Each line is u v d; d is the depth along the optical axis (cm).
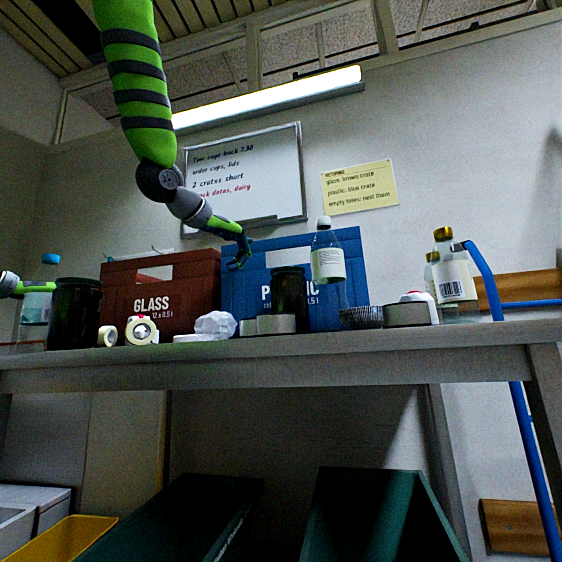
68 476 107.0
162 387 44.0
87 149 147.9
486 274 69.7
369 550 68.4
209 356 40.2
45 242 139.4
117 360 43.7
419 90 109.3
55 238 138.4
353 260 64.2
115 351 44.1
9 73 141.9
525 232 88.8
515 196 92.0
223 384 41.8
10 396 53.5
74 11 145.1
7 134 138.0
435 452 81.2
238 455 94.1
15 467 113.5
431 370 35.7
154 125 39.3
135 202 131.2
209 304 70.8
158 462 93.1
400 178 102.9
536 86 98.7
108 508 100.6
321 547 56.0
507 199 92.4
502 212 91.8
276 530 86.3
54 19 148.0
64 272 131.8
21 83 147.0
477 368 34.5
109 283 79.2
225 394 99.9
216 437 97.2
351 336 36.1
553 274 82.6
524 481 75.0
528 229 88.8
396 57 114.3
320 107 118.6
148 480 99.4
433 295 58.0
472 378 34.4
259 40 140.5
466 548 69.5
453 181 98.0
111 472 103.4
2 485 109.8
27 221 142.6
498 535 72.2
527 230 88.8
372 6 129.3
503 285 85.0
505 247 89.2
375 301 94.9
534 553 69.8
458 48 109.4
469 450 79.4
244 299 68.3
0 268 129.1
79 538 94.6
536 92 98.2
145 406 106.2
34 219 145.2
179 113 136.7
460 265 42.6
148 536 68.6
